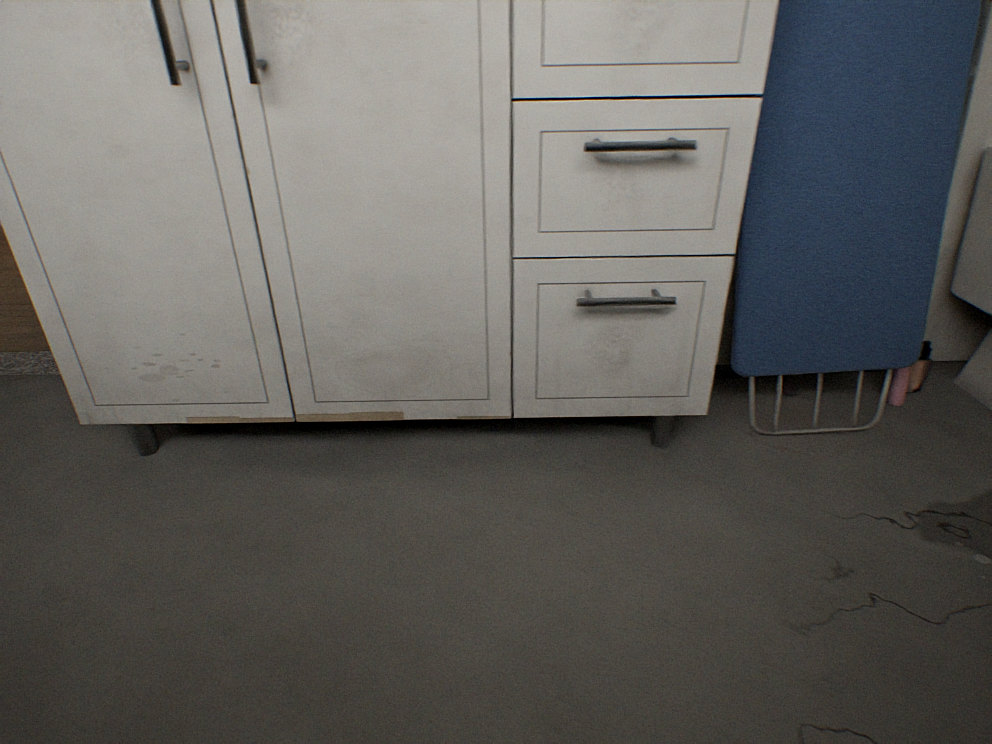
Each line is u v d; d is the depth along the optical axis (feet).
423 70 2.486
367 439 3.712
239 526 3.063
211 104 2.542
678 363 3.124
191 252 2.838
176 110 2.552
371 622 2.547
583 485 3.302
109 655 2.428
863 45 2.945
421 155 2.641
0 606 2.649
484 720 2.175
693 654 2.393
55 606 2.644
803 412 3.903
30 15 2.389
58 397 4.210
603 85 2.515
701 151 2.639
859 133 3.075
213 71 2.484
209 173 2.672
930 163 3.120
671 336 3.052
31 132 2.590
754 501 3.169
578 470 3.417
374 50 2.451
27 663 2.402
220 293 2.934
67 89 2.513
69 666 2.388
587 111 2.561
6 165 2.652
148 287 2.918
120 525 3.082
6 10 2.380
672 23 2.412
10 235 2.797
